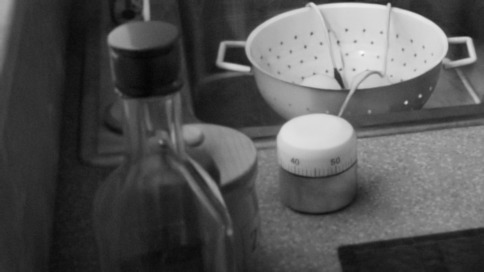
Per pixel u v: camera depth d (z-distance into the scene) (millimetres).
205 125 806
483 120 1021
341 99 1210
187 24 1426
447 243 847
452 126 1014
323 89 1206
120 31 504
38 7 901
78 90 1077
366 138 997
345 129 889
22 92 751
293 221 879
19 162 706
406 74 1381
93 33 1186
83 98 1054
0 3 738
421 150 978
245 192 754
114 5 1120
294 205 888
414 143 989
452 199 908
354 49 1416
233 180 741
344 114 1221
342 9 1407
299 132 882
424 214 889
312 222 878
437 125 1012
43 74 895
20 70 751
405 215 887
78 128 1008
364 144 987
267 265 827
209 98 1423
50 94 937
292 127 889
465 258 830
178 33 503
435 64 1257
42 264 780
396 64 1396
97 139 987
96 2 1262
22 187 710
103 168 948
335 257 836
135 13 1112
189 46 1432
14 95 710
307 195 879
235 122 1367
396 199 908
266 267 825
